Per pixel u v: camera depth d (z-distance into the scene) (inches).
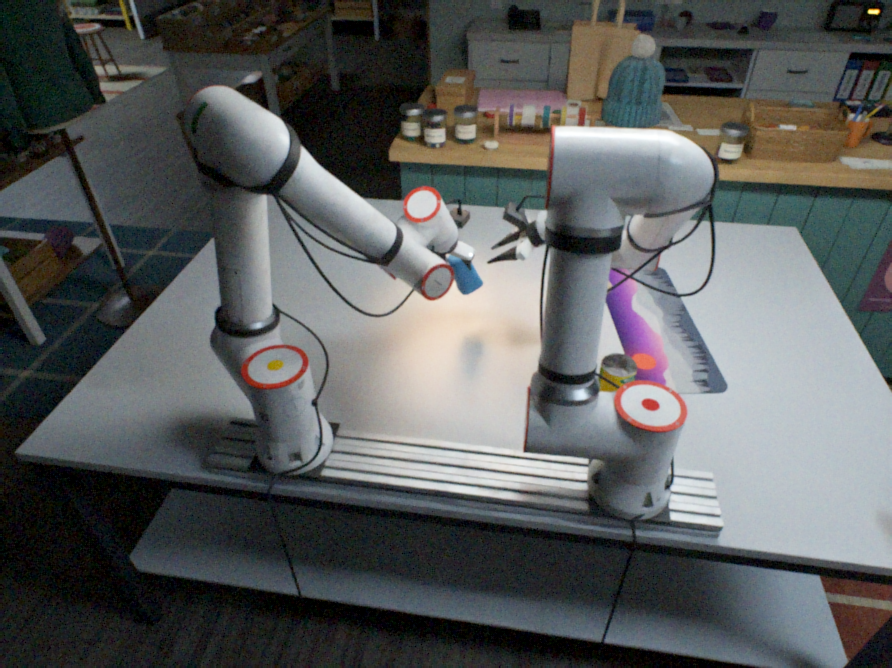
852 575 42.86
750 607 60.33
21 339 108.42
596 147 31.59
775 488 46.19
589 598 61.15
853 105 91.02
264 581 62.78
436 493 44.62
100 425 51.65
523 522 44.39
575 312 35.61
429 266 44.65
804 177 76.19
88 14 293.79
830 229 81.76
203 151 36.70
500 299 65.67
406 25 273.88
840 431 50.63
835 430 50.72
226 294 42.52
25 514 80.09
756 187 79.80
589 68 94.54
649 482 40.49
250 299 42.69
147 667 65.03
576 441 38.88
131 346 59.83
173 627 68.35
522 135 84.91
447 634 67.56
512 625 59.08
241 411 52.84
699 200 32.98
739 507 44.88
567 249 33.80
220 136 34.01
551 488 44.38
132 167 167.20
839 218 80.63
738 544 42.51
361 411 52.75
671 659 65.35
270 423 42.69
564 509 43.43
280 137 33.94
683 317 62.71
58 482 51.95
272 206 83.03
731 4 140.15
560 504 43.30
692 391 54.21
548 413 38.54
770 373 56.23
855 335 60.50
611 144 31.58
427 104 97.04
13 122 84.10
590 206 32.40
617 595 44.68
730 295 66.00
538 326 61.94
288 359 42.69
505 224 78.69
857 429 50.79
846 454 48.72
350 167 166.33
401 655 65.84
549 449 39.57
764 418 51.83
